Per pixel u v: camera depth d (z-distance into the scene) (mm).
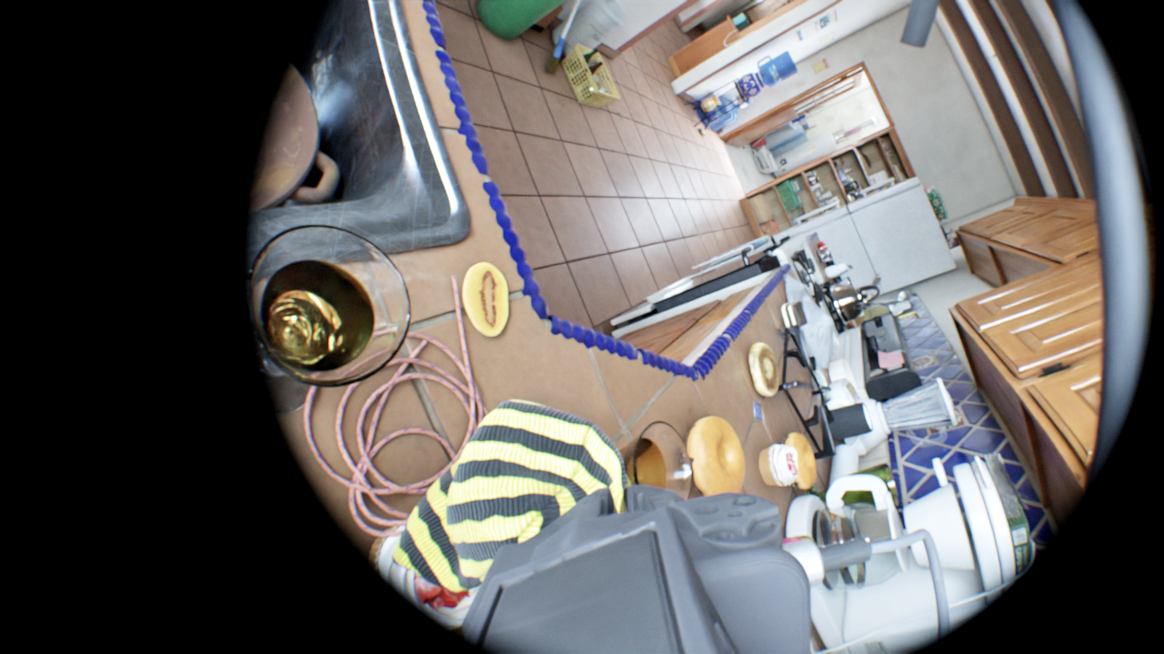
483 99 1694
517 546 84
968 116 4319
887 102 4612
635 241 2388
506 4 1803
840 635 547
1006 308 1030
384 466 206
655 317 1737
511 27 1910
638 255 2356
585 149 2295
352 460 191
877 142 4500
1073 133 2499
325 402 191
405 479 213
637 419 424
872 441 1112
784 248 1556
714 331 809
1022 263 1500
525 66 2070
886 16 4455
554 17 2283
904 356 1531
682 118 4240
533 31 2269
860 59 4640
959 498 860
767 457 625
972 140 4344
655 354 505
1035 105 2942
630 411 419
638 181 2742
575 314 1708
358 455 195
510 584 50
